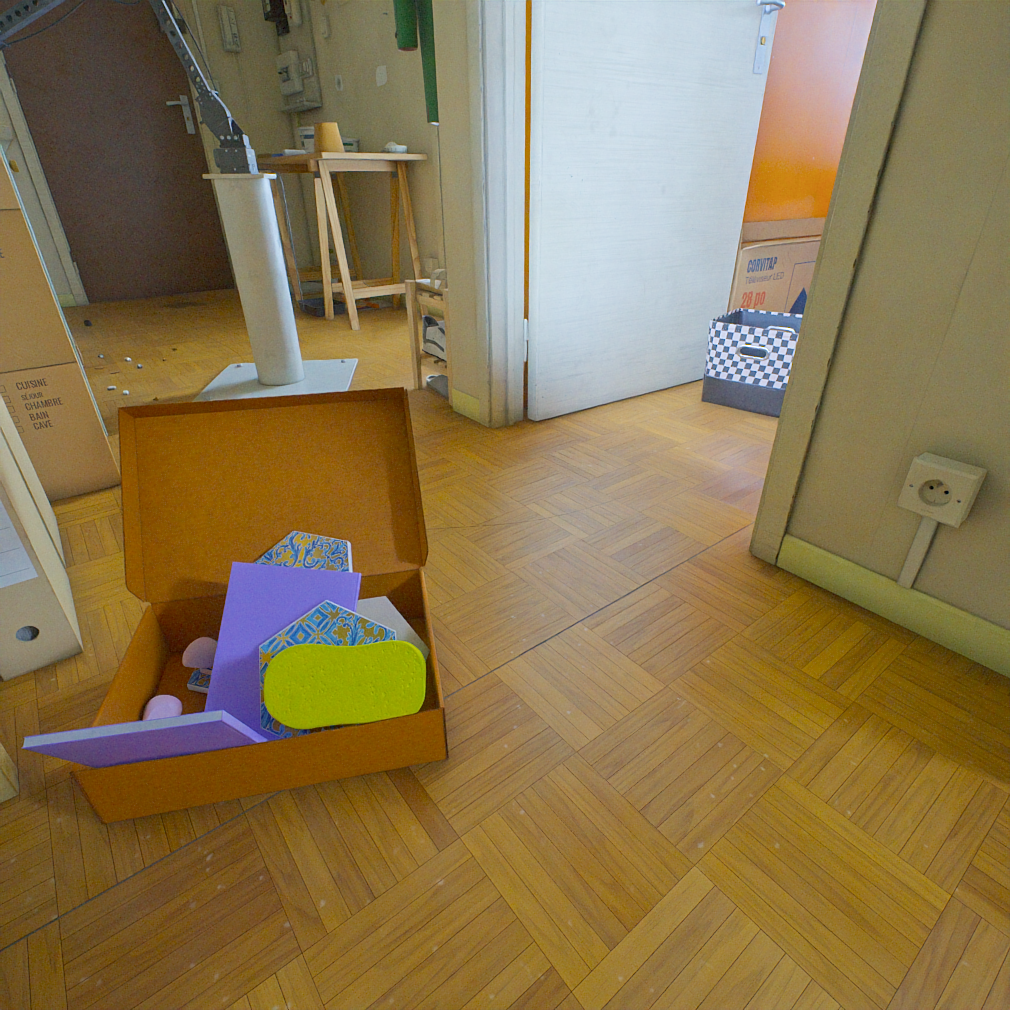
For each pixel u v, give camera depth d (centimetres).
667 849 64.0
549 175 145.4
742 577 107.4
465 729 78.2
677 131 161.7
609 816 67.3
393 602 93.8
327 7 309.2
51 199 327.8
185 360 242.1
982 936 56.4
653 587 105.0
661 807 68.2
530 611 99.5
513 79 134.2
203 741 60.5
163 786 65.6
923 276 79.3
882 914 58.2
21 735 77.9
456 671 87.4
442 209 283.7
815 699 82.2
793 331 193.1
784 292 220.8
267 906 59.2
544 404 174.8
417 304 328.3
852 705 81.2
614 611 99.3
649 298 181.3
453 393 183.6
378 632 77.0
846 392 91.7
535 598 102.5
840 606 99.9
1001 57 67.1
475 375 172.2
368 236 350.4
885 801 68.7
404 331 285.6
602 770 72.6
